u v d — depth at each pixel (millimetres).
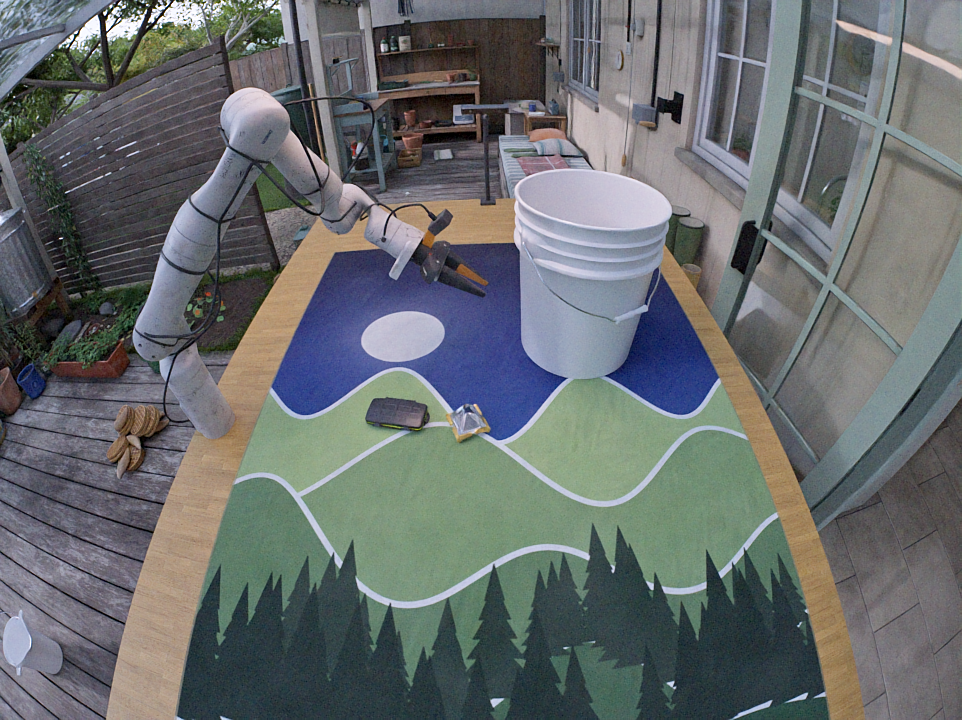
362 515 679
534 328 871
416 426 798
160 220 2635
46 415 1943
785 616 462
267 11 11403
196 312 2522
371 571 602
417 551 629
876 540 1179
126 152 2207
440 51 4891
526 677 468
